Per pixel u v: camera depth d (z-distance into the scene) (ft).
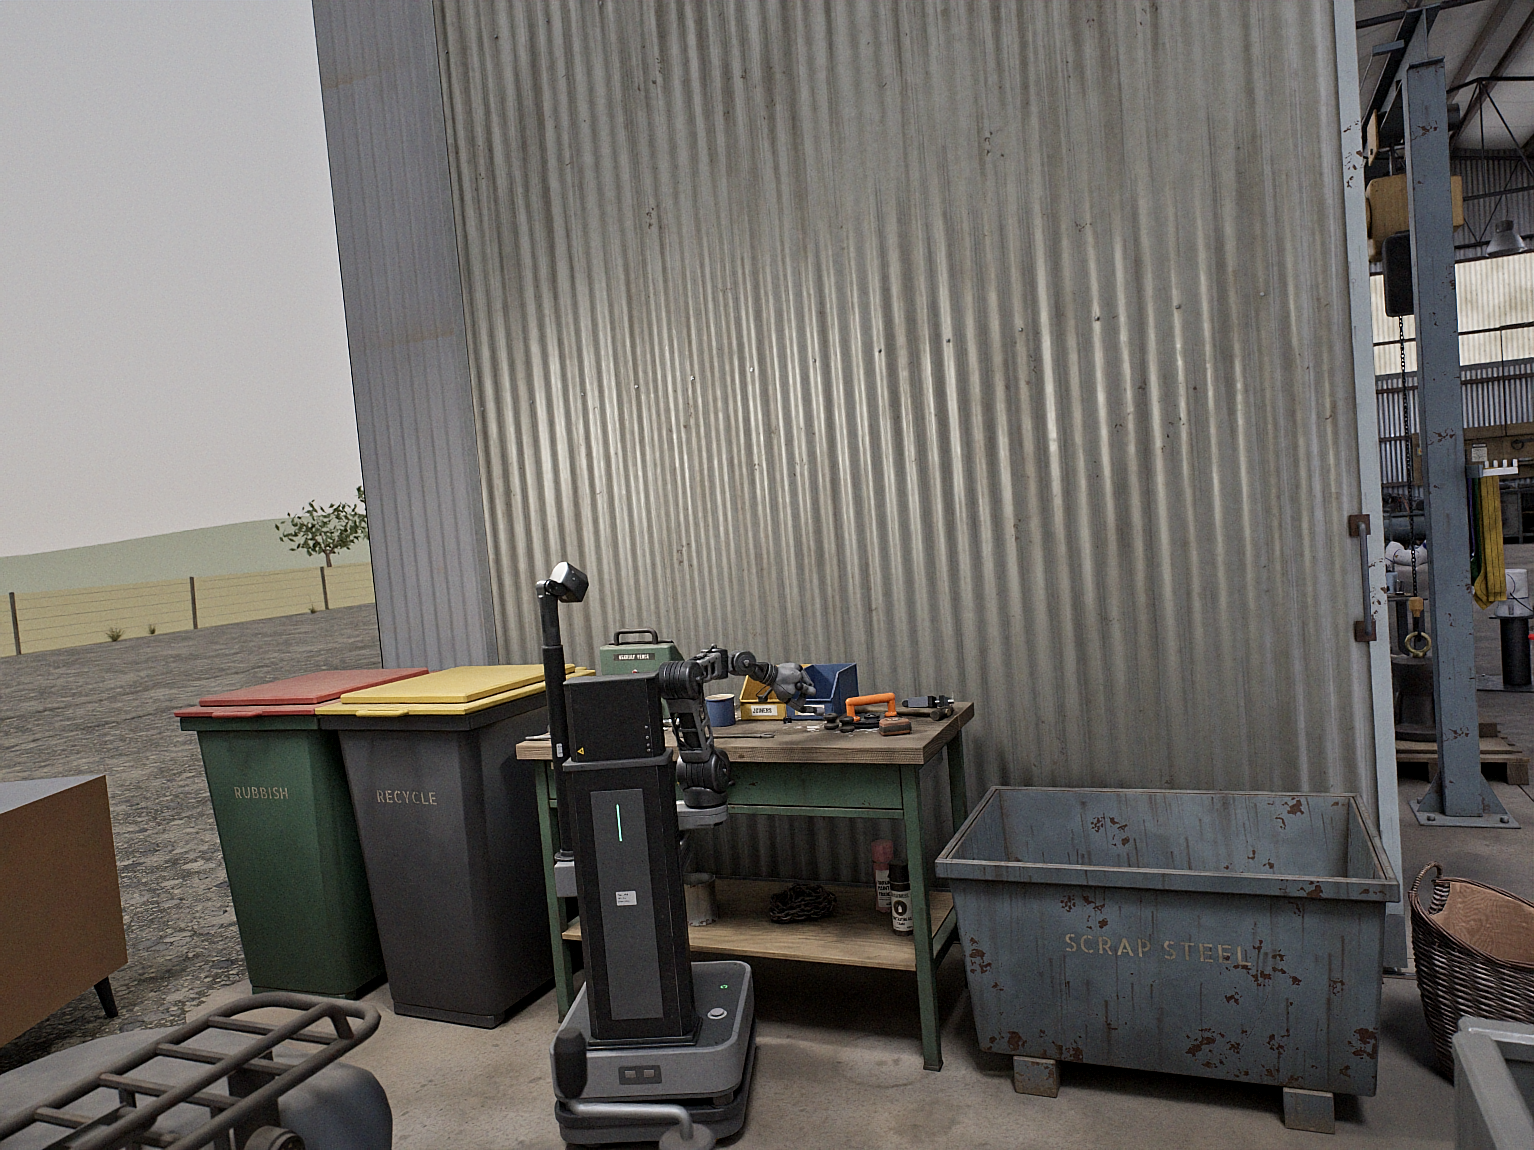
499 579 13.858
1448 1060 8.327
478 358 13.679
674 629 12.926
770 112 11.900
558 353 13.240
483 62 13.267
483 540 13.842
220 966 12.972
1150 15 10.330
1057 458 10.972
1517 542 57.785
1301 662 10.275
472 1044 10.412
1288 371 10.121
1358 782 10.138
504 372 13.548
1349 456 9.973
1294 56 9.873
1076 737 11.134
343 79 14.761
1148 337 10.566
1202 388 10.424
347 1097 5.081
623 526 13.062
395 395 14.901
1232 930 7.925
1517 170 57.501
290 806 11.347
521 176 13.226
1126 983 8.297
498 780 10.637
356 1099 5.120
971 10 10.953
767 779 9.596
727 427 12.409
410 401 14.808
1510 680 22.326
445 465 14.660
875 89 11.430
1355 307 9.810
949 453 11.444
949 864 8.629
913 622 11.743
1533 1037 3.585
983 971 8.737
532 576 13.643
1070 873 8.256
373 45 14.551
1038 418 11.029
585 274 12.998
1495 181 57.922
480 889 10.497
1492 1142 3.090
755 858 12.728
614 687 8.244
